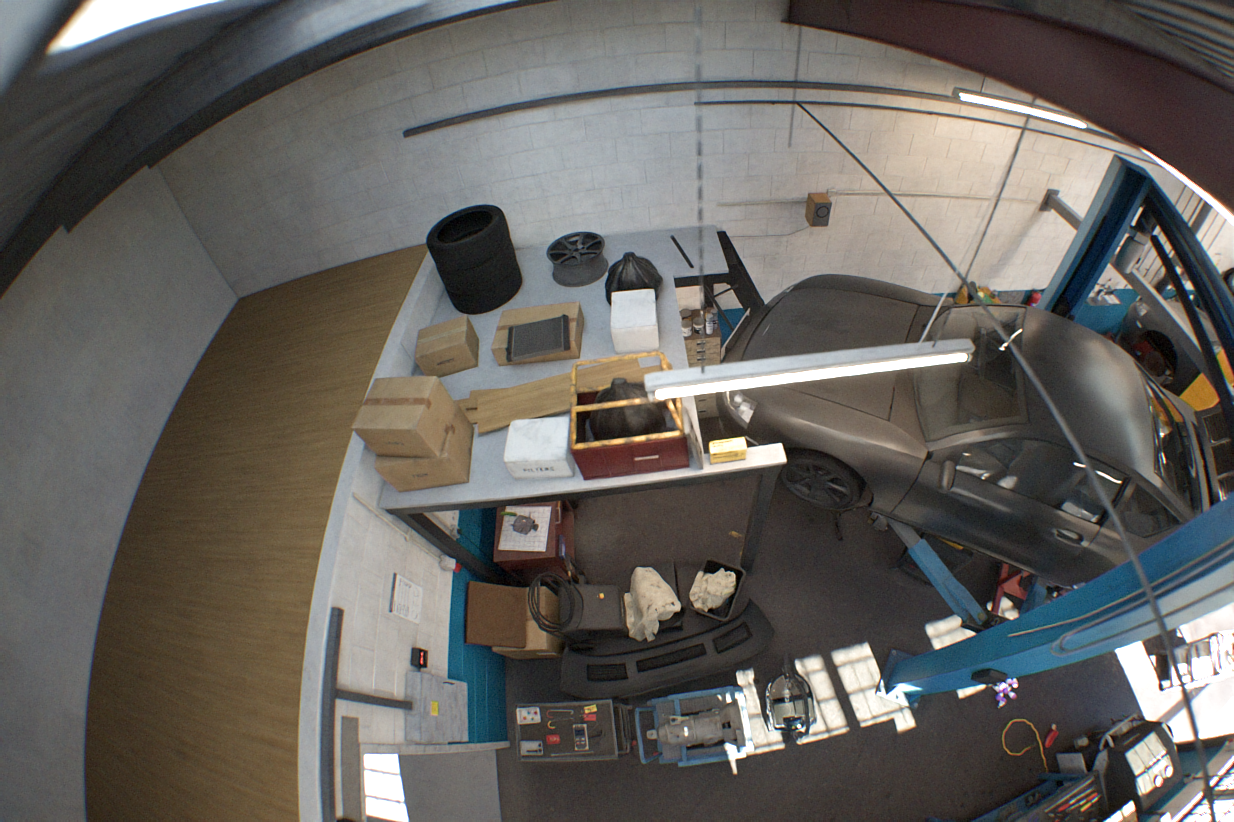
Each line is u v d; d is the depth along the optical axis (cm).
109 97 32.4
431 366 284.8
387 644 207.8
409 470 223.3
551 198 361.7
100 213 139.2
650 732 280.6
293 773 112.2
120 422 177.7
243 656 141.1
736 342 342.8
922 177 395.8
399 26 143.1
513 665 366.0
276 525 191.1
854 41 288.0
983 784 285.1
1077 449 121.0
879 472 250.5
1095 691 320.5
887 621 395.3
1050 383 218.7
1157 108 62.8
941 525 262.4
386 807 258.0
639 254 381.1
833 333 312.7
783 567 433.7
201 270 277.6
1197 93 50.6
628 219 393.0
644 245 389.8
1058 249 488.8
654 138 337.1
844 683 360.8
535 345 283.1
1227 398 123.9
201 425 232.3
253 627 152.3
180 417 236.2
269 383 259.6
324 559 183.1
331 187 293.8
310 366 269.7
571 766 311.8
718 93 314.5
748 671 371.1
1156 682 308.2
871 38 175.8
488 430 261.1
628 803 294.0
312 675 145.1
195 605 150.0
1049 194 416.9
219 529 183.2
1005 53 105.4
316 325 299.0
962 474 230.5
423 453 216.2
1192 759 190.5
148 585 146.8
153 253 210.5
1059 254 496.1
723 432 327.6
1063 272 306.5
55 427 107.5
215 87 64.2
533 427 245.6
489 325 327.7
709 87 304.6
